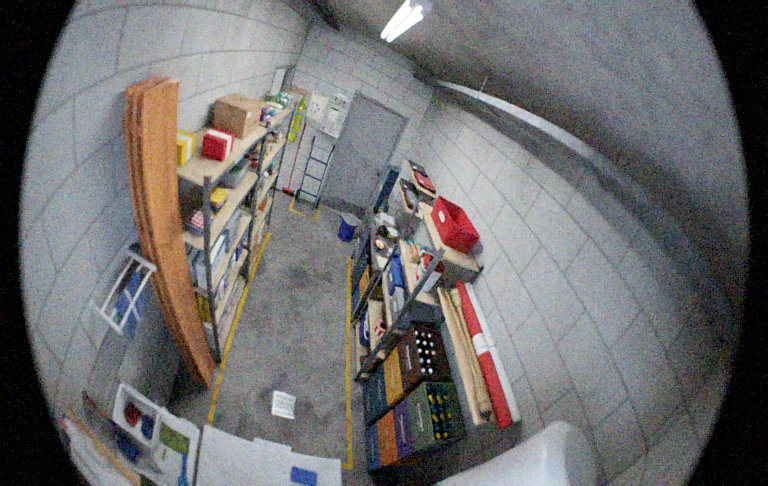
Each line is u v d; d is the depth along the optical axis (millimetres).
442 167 2858
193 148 1036
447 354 1871
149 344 976
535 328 1179
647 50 162
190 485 549
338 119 3865
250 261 2663
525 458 538
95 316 411
